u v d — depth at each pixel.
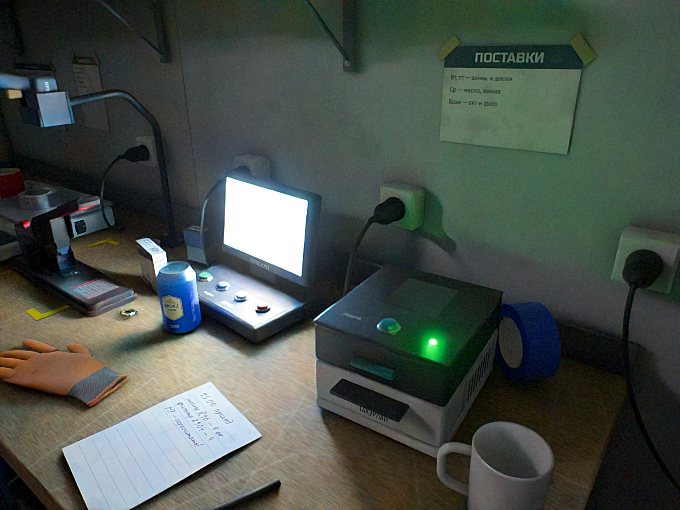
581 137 0.725
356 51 0.908
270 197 0.939
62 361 0.795
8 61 1.800
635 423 0.813
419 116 0.872
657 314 0.739
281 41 1.006
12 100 1.887
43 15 1.546
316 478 0.603
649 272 0.640
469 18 0.767
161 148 1.209
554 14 0.696
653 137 0.671
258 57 1.058
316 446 0.650
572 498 0.576
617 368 0.777
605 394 0.740
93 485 0.593
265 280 1.009
